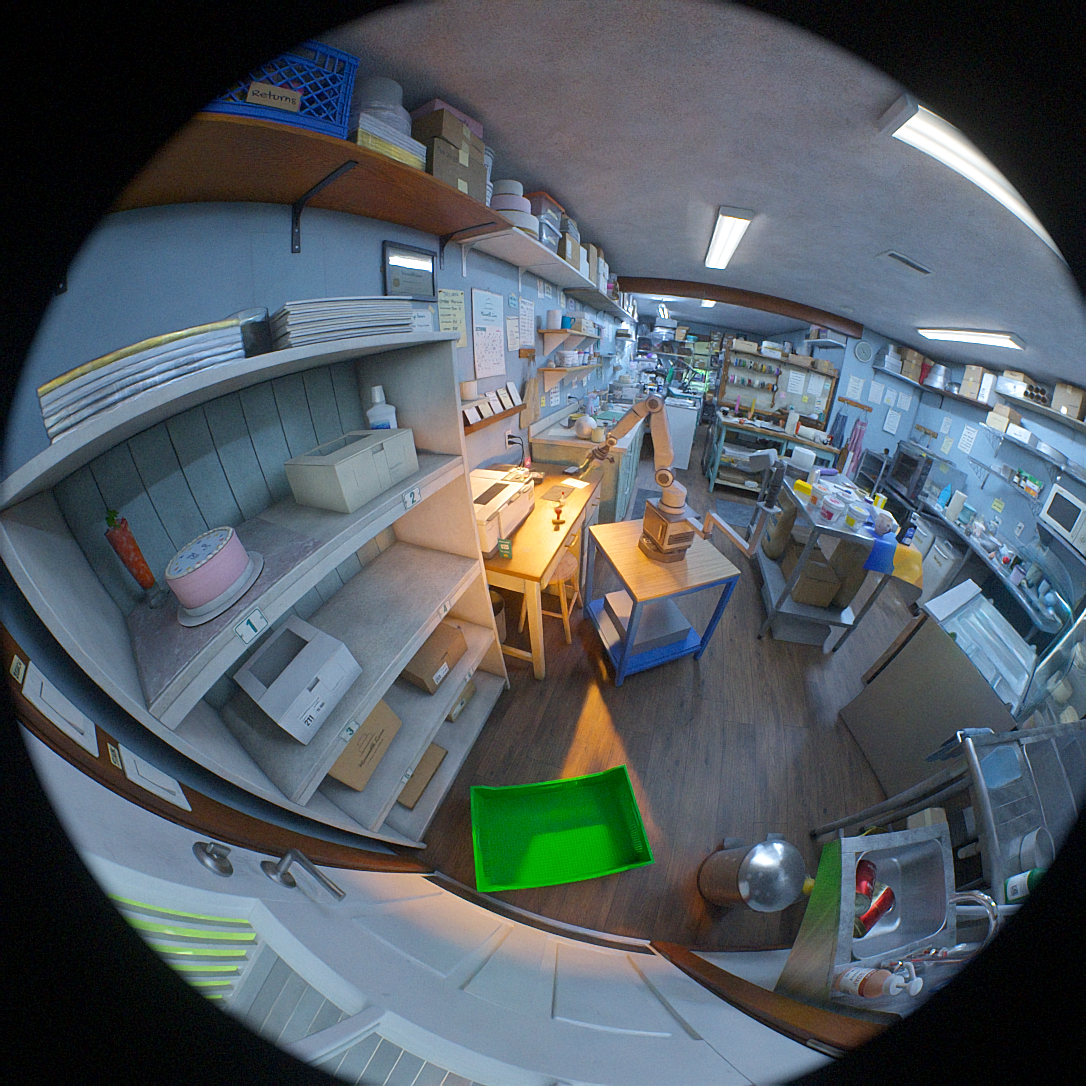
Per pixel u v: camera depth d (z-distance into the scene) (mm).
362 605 826
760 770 1115
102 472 169
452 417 752
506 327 1497
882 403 2507
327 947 119
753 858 580
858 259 896
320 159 204
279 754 430
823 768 1047
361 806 624
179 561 280
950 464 1710
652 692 1522
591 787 1129
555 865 843
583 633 1854
